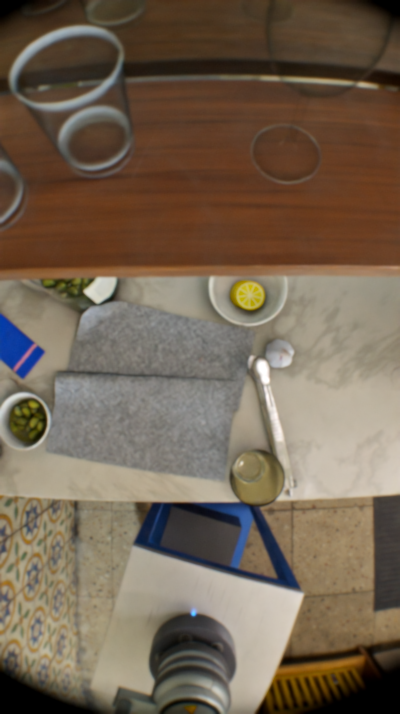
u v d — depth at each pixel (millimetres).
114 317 631
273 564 785
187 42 275
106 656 612
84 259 274
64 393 605
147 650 614
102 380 598
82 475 592
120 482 590
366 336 626
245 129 292
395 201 280
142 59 292
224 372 615
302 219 278
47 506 1168
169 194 282
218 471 588
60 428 602
